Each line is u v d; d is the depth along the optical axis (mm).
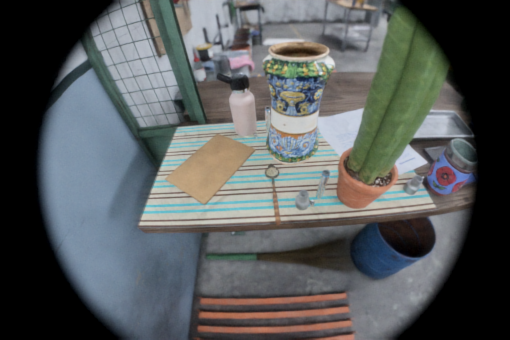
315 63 314
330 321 992
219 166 503
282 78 326
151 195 464
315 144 467
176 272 965
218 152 540
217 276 1209
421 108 225
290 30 5096
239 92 485
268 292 1127
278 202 425
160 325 744
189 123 657
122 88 647
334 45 4016
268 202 427
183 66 496
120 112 630
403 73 203
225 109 698
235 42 3261
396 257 831
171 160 540
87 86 488
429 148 490
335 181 450
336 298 1029
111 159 590
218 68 1023
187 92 587
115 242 575
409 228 1043
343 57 3500
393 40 191
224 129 616
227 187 463
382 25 5503
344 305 1038
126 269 608
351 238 1302
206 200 438
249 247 1322
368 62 3305
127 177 665
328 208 406
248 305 1087
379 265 964
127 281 602
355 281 1119
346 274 1152
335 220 387
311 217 396
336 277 1148
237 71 1210
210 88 822
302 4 5292
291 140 436
